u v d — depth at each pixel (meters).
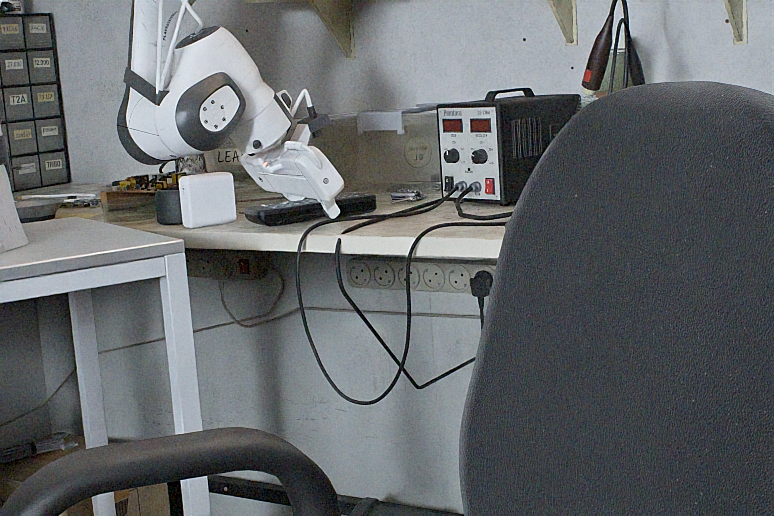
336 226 1.747
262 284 2.499
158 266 1.520
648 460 0.823
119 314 2.729
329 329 2.430
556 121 1.885
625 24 1.675
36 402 2.877
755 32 1.895
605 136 0.914
